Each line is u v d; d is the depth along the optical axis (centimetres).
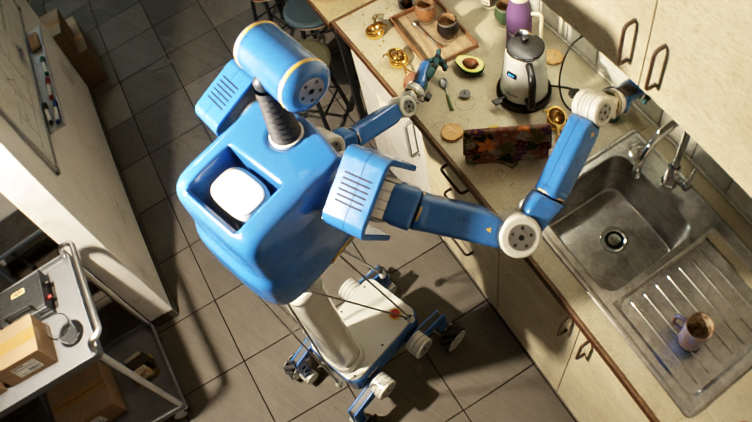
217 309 286.1
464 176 193.9
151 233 313.4
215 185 140.8
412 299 273.7
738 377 149.1
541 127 180.2
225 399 263.9
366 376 228.6
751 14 94.2
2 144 174.6
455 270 277.3
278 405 259.2
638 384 154.1
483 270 240.3
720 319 158.6
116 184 308.9
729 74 107.2
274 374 266.4
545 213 136.9
